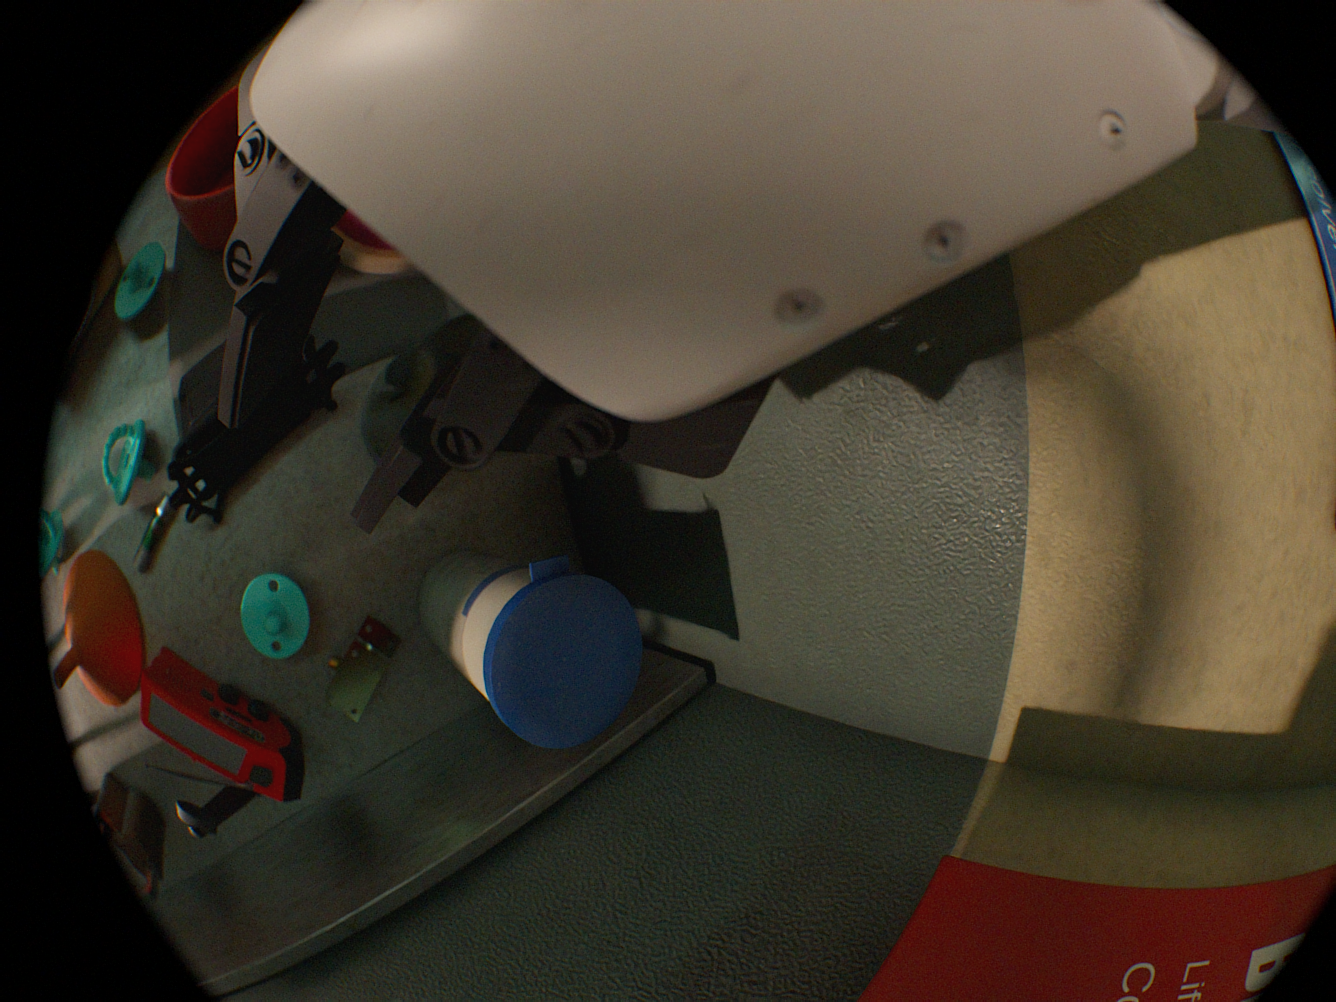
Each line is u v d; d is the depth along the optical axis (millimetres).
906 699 245
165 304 67
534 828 221
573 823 225
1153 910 64
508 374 60
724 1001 120
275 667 180
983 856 164
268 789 129
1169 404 115
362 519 81
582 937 153
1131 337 116
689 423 78
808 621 269
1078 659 174
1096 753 176
